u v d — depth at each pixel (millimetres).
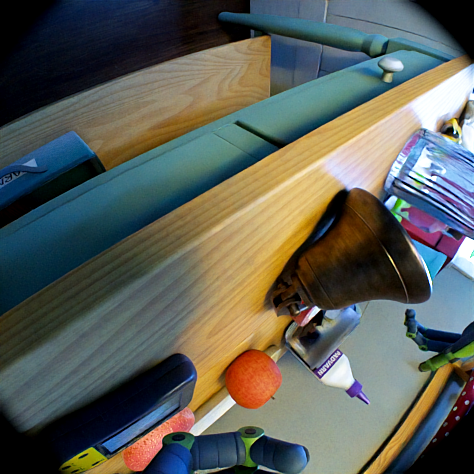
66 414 124
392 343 597
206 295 149
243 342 271
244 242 142
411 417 478
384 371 558
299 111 261
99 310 97
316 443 481
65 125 499
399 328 619
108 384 135
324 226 220
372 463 432
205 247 120
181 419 243
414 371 550
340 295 177
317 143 157
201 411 324
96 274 105
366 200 165
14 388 88
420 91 208
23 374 87
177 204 181
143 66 723
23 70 532
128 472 331
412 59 382
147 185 197
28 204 532
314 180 155
